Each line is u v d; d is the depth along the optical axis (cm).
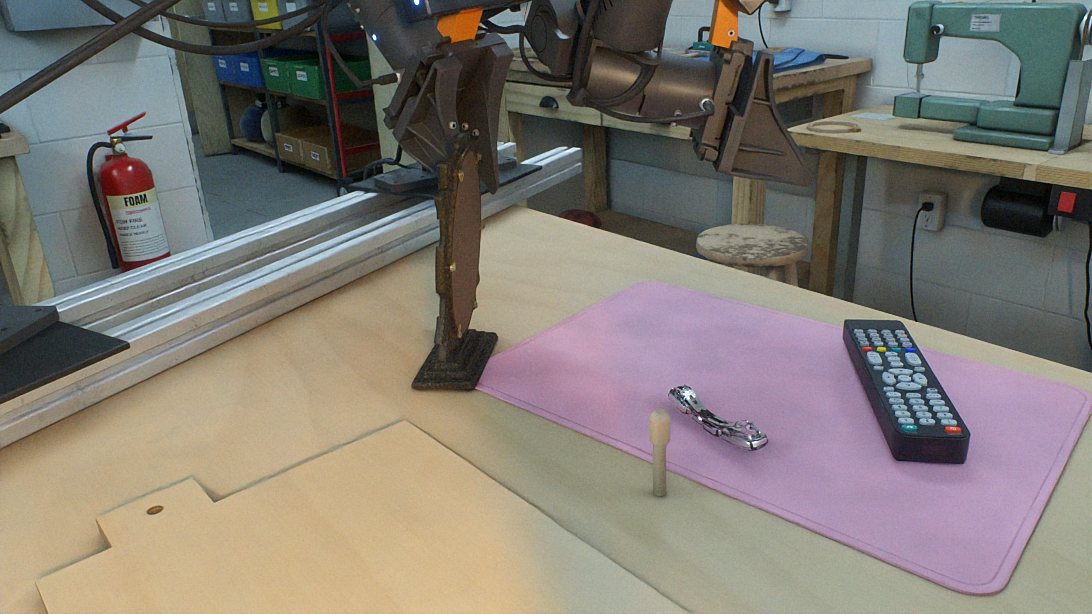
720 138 69.1
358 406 63.4
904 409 54.9
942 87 243.9
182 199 258.8
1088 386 61.3
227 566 44.9
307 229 98.9
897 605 41.7
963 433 52.0
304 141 499.6
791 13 275.3
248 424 61.6
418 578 43.4
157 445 59.3
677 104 67.2
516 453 56.3
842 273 255.8
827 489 50.6
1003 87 231.0
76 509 52.4
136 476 55.7
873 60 257.9
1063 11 183.2
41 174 231.7
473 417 61.1
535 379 65.9
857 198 247.1
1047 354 242.0
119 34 57.6
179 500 50.8
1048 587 42.3
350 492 50.9
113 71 236.8
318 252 87.3
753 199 240.0
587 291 83.6
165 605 42.3
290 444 58.7
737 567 44.8
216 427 61.4
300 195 487.7
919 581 43.2
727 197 318.3
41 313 69.3
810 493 50.3
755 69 63.7
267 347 74.3
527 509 48.5
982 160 187.9
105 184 231.1
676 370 66.3
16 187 193.0
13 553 48.6
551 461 55.2
